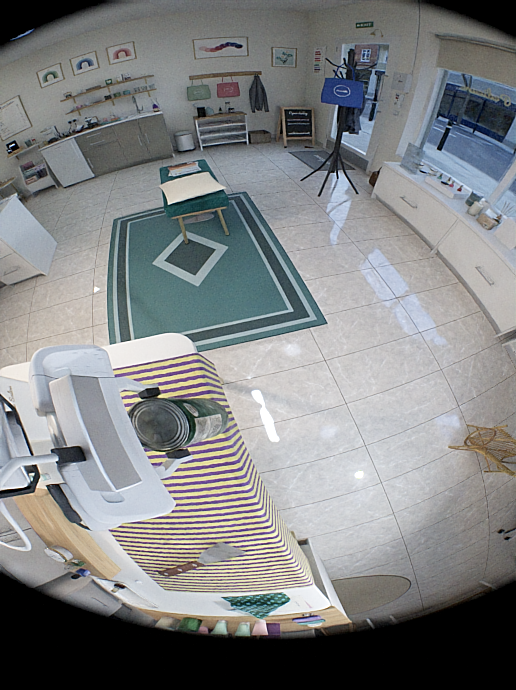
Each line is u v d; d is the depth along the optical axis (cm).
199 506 38.7
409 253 172.9
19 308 151.4
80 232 194.0
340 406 118.7
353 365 130.3
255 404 120.3
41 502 27.1
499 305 125.5
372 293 154.0
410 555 55.5
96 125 188.4
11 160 186.7
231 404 120.3
